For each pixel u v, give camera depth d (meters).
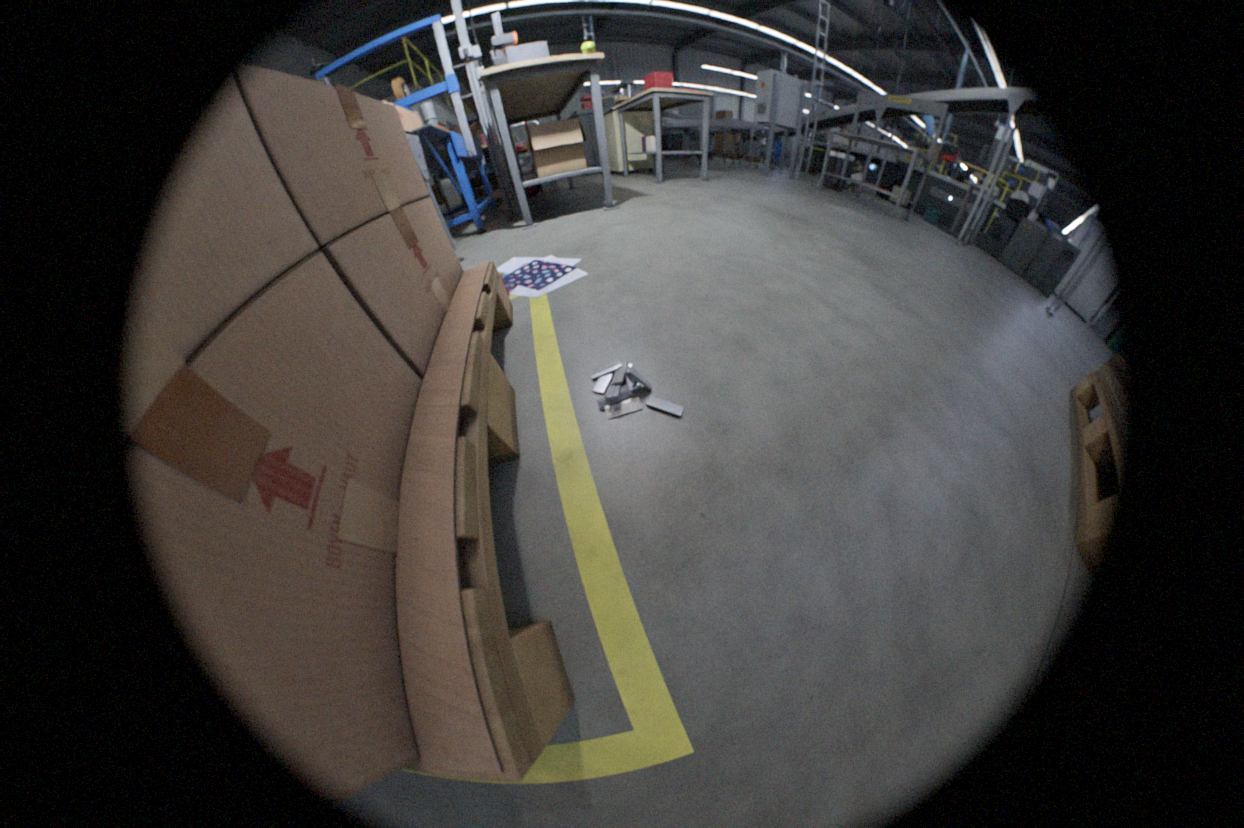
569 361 0.482
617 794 0.085
